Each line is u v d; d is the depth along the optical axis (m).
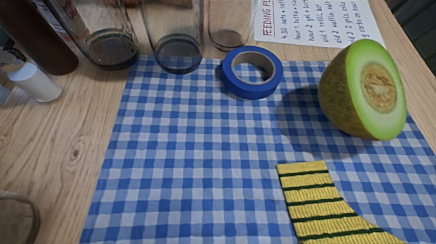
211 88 0.359
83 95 0.333
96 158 0.285
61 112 0.316
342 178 0.296
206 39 0.420
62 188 0.265
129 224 0.249
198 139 0.309
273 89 0.346
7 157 0.279
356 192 0.288
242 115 0.336
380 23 0.478
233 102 0.347
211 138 0.311
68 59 0.337
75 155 0.286
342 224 0.263
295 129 0.330
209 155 0.297
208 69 0.380
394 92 0.316
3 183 0.264
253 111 0.341
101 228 0.246
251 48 0.379
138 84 0.351
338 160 0.309
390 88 0.314
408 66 0.416
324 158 0.309
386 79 0.309
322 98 0.299
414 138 0.337
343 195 0.285
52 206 0.255
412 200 0.289
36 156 0.282
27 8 0.271
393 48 0.440
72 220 0.249
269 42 0.429
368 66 0.286
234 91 0.348
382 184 0.297
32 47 0.298
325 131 0.332
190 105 0.338
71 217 0.250
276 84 0.340
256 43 0.425
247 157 0.300
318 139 0.324
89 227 0.245
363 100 0.265
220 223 0.255
